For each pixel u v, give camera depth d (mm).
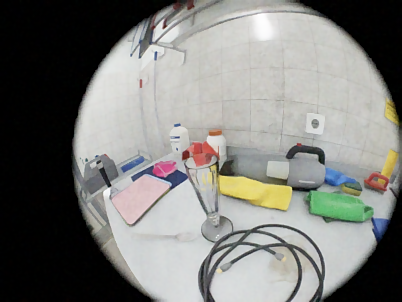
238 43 344
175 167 453
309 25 170
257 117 474
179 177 403
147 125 920
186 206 273
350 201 195
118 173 565
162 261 119
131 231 154
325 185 327
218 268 131
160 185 332
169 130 767
